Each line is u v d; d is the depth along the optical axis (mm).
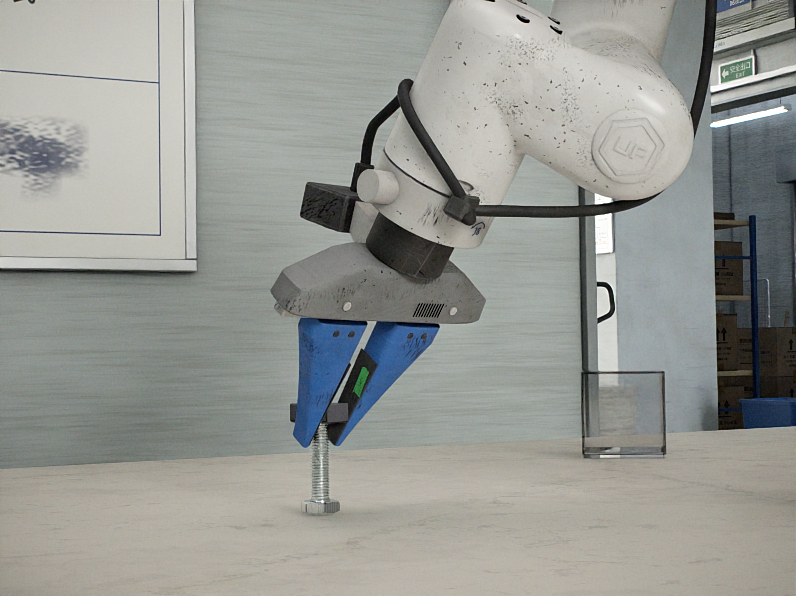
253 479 1127
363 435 1837
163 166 1709
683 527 791
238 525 830
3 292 1628
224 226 1758
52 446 1647
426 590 597
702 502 915
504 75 748
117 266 1674
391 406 1858
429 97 767
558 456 1317
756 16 9168
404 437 1866
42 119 1643
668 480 1067
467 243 798
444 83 760
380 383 871
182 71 1726
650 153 749
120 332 1691
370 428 1843
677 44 7428
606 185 764
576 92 747
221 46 1766
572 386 1995
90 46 1673
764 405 7105
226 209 1761
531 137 761
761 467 1167
